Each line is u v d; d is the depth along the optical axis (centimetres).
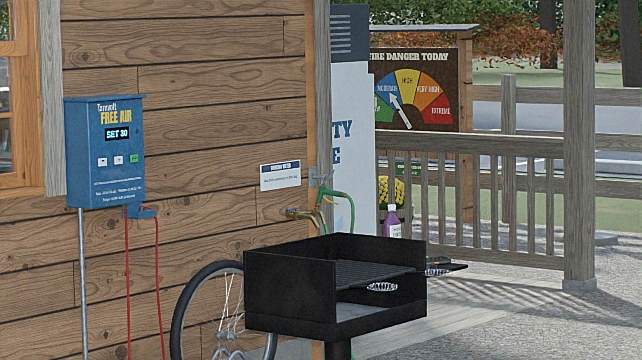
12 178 599.0
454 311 883.3
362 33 803.7
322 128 729.6
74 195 606.2
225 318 686.8
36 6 593.5
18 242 592.9
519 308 887.8
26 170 603.2
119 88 629.5
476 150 982.3
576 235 936.4
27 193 591.2
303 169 723.2
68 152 606.0
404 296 525.6
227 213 684.1
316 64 723.8
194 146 665.4
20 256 594.1
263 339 707.6
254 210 697.9
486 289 949.0
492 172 976.5
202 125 668.6
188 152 662.7
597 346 786.6
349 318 514.3
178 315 641.2
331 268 481.2
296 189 720.0
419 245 519.4
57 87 601.2
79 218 611.8
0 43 585.7
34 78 596.2
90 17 615.2
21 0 592.5
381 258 530.2
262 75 697.1
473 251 991.4
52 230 605.9
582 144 927.7
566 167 936.2
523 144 959.8
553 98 1207.3
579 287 937.7
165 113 650.7
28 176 604.2
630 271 1002.3
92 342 625.6
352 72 798.9
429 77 1243.4
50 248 605.6
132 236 639.7
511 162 966.9
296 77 715.6
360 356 774.3
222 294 684.4
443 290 948.4
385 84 1272.0
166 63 649.5
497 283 968.3
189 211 665.2
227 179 682.8
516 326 839.1
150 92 643.2
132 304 641.8
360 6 801.1
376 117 1281.2
